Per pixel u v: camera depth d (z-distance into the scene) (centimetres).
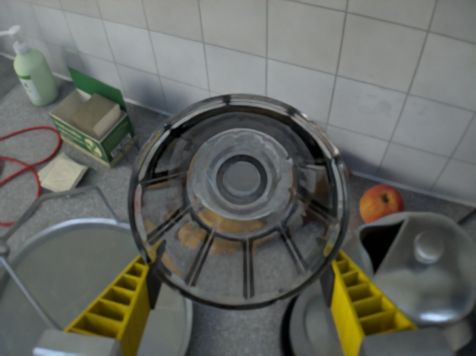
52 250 53.6
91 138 61.7
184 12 55.5
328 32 46.4
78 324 11.4
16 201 61.1
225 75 60.1
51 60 83.7
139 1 58.3
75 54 77.0
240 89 60.5
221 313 45.7
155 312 46.0
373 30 43.1
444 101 43.9
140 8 59.2
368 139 54.5
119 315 12.6
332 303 14.1
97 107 63.4
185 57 61.7
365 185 58.5
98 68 76.1
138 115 75.0
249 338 42.6
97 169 65.8
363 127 53.5
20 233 56.3
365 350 9.2
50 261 52.2
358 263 25.7
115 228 55.7
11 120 76.5
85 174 65.1
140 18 60.7
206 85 63.8
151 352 41.6
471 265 21.8
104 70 75.5
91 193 62.1
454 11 36.4
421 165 52.5
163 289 48.6
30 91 75.8
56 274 50.5
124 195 61.5
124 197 61.2
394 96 47.4
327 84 51.7
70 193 41.6
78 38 72.7
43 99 77.7
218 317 45.3
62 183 61.7
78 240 55.0
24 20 78.6
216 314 45.7
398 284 22.0
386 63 45.0
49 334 10.2
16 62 72.5
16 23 81.2
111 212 52.5
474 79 39.8
